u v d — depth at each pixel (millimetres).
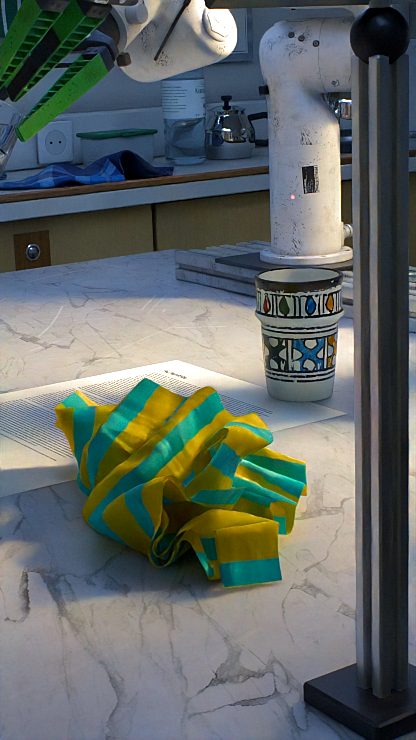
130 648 781
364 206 638
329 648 772
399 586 681
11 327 1672
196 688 730
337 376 1378
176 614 825
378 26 607
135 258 2160
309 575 877
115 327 1650
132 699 721
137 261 2131
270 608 828
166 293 1856
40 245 2283
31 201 2235
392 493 672
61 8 1082
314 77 1720
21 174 2677
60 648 784
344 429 1194
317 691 699
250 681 736
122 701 719
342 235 1834
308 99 1738
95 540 951
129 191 2347
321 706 697
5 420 1260
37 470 1110
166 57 1399
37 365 1471
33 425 1241
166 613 827
